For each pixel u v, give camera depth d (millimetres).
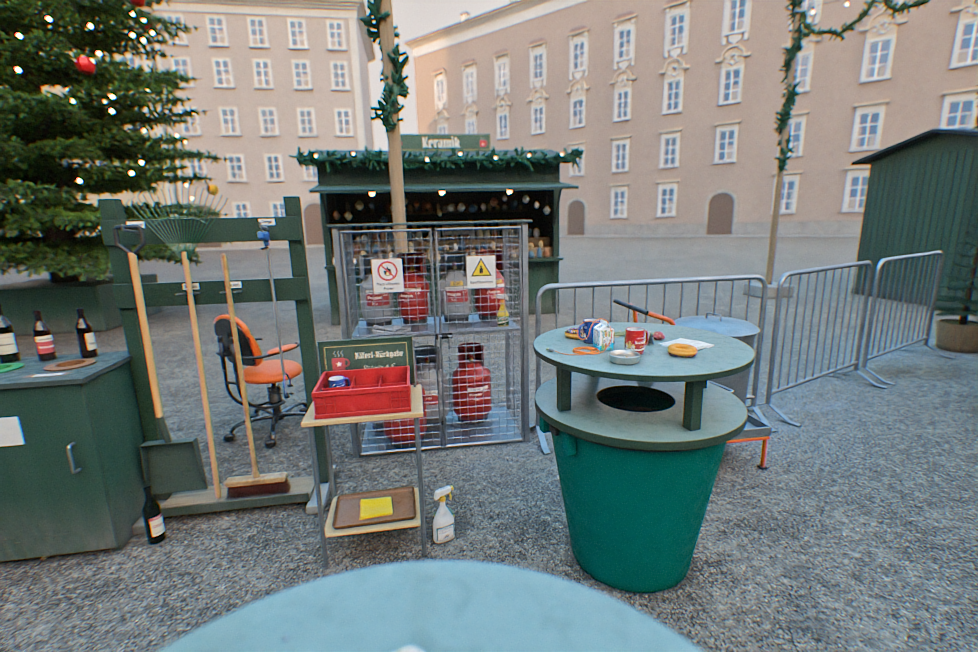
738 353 1858
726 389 2213
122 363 2445
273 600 693
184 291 2481
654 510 1847
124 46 7819
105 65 6852
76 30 7069
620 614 653
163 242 2418
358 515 2307
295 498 2646
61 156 6687
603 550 1997
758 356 3576
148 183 8061
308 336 2649
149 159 8512
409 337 2361
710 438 1703
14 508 2238
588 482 1918
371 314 3397
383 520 2234
